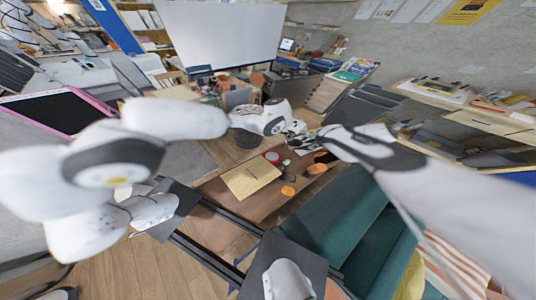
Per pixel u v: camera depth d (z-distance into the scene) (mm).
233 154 1695
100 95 2311
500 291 718
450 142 1604
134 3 1921
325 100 2061
